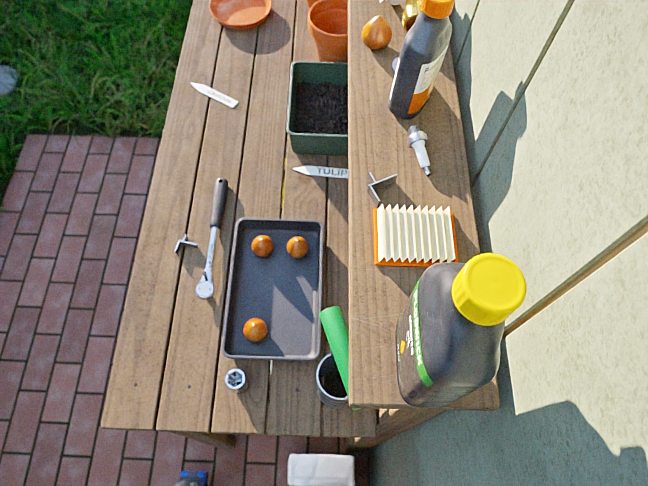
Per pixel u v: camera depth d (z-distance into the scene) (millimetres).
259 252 863
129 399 771
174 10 2333
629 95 288
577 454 333
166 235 905
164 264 879
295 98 1034
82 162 2010
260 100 1061
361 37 646
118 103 2162
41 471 1481
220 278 869
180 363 799
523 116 444
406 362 394
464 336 302
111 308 1727
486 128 544
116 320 1707
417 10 619
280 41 1147
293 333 824
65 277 1776
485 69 552
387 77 614
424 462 786
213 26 1165
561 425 357
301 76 1047
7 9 2340
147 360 800
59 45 2254
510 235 468
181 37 2337
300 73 1040
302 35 1158
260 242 853
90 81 2219
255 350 809
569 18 362
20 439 1520
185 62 1108
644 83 275
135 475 1485
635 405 274
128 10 2368
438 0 455
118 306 1731
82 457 1505
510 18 479
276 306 844
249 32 1158
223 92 1069
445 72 621
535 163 417
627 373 283
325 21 1086
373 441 1126
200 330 825
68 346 1661
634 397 275
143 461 1504
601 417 307
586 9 338
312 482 1237
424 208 513
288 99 1067
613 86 305
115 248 1835
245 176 970
